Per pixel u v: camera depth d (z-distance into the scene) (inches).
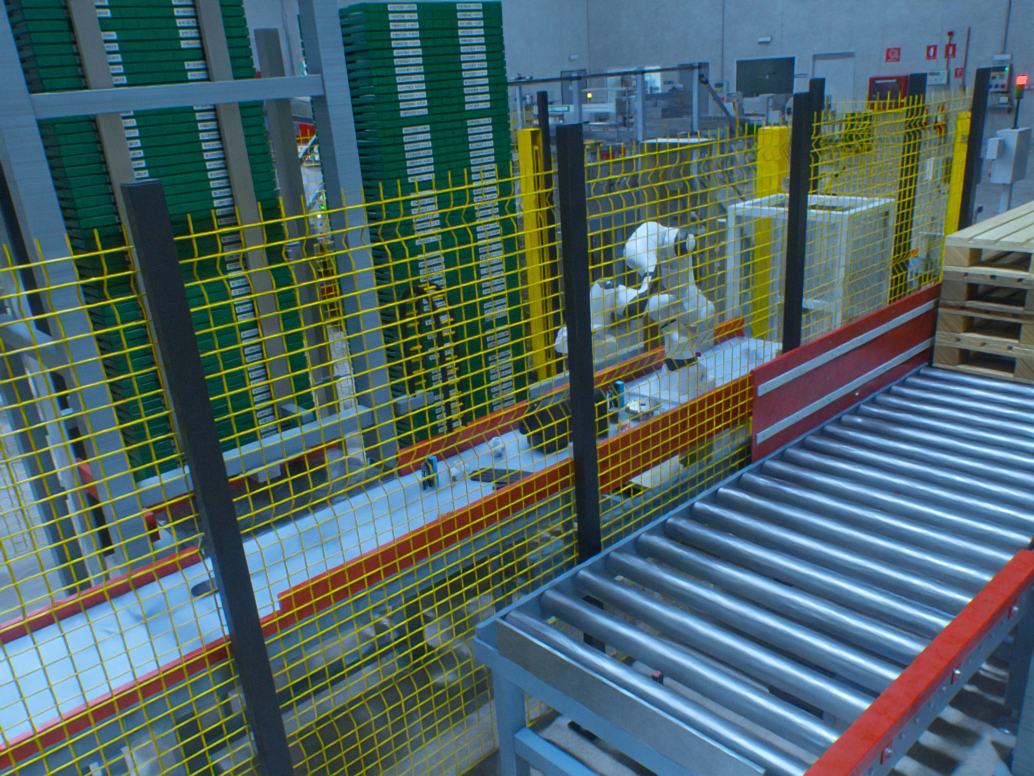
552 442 113.64
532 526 102.35
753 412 120.58
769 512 111.32
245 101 92.70
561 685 83.08
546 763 93.21
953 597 90.84
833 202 150.24
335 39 97.50
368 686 125.01
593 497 102.24
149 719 74.39
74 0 86.52
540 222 211.71
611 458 109.57
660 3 854.14
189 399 65.79
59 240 83.26
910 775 102.89
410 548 90.10
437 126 121.53
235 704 123.40
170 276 62.65
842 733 73.56
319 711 120.77
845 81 750.35
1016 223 150.75
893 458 121.46
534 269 216.11
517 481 99.79
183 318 64.01
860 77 737.95
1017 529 101.79
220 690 78.53
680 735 72.55
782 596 93.21
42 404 112.28
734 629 131.35
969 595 90.38
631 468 109.13
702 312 124.08
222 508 69.81
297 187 129.91
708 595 93.94
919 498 113.43
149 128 95.88
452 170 125.11
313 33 96.44
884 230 146.92
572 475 105.14
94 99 82.82
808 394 130.20
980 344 146.79
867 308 152.33
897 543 100.73
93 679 76.42
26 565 165.10
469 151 126.39
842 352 133.87
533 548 157.70
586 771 90.74
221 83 90.52
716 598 93.27
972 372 149.21
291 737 116.33
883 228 139.86
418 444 111.89
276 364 111.13
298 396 116.64
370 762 111.04
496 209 132.33
